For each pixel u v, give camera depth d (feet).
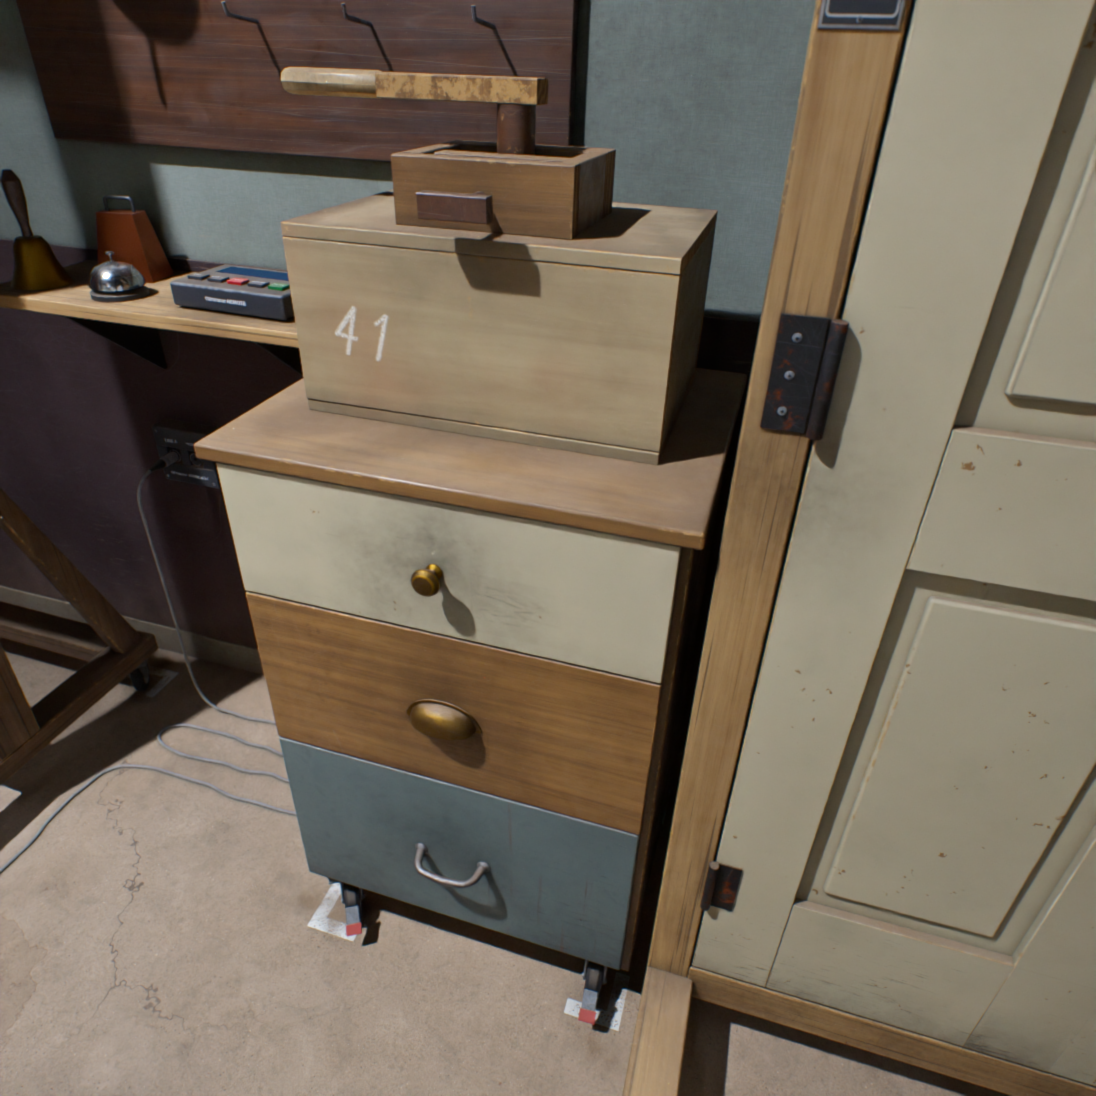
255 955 4.291
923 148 1.783
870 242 1.912
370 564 2.928
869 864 3.034
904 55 1.708
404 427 3.036
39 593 6.569
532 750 3.192
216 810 5.095
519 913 3.840
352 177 3.930
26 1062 3.814
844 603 2.451
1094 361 1.922
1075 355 1.927
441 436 2.972
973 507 2.176
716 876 3.260
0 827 4.943
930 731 2.630
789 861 3.128
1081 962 2.949
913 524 2.252
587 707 2.972
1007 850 2.798
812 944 3.353
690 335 3.082
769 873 3.199
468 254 2.623
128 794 5.185
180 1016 4.012
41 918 4.440
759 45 3.144
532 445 2.927
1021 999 3.150
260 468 2.825
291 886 4.649
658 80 3.312
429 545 2.793
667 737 3.241
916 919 3.144
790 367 2.115
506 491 2.615
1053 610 2.304
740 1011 4.106
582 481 2.691
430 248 2.646
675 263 2.433
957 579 2.341
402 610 3.003
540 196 2.573
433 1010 4.070
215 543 5.597
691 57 3.234
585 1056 3.902
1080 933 2.875
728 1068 3.872
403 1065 3.846
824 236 1.935
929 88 1.724
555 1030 4.002
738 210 3.477
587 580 2.661
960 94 1.713
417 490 2.661
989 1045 3.357
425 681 3.172
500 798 3.424
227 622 6.016
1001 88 1.687
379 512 2.784
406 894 4.067
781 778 2.909
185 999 4.084
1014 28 1.631
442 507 2.687
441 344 2.821
